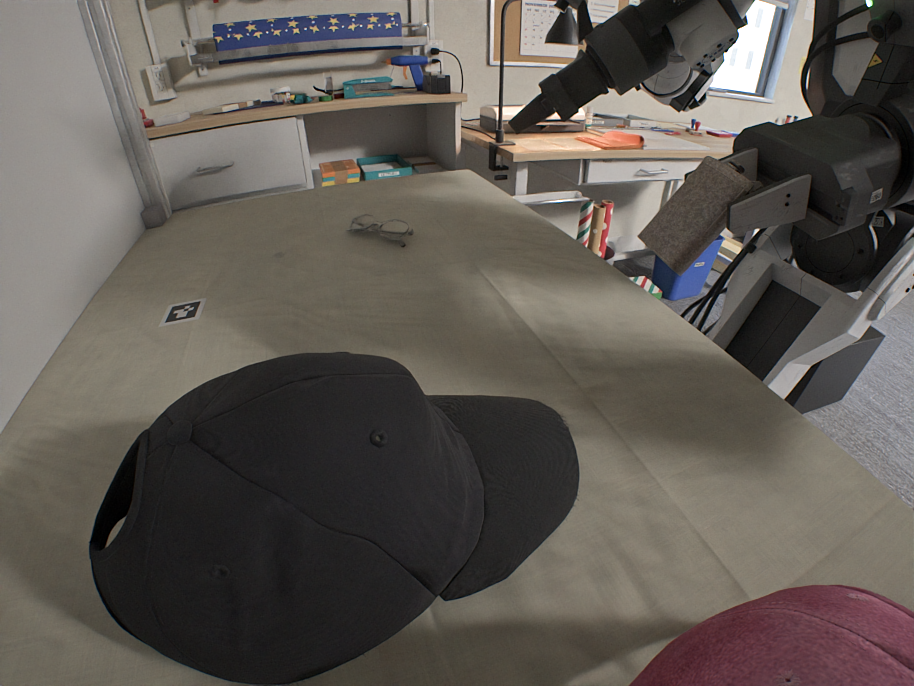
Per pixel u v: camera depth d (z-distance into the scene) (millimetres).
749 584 217
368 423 175
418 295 500
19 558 219
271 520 148
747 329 499
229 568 144
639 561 237
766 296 482
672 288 1865
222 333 440
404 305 482
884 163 202
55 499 259
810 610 122
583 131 1456
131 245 665
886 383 1396
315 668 173
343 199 814
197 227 724
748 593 213
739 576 222
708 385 367
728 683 111
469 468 227
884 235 375
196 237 682
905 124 200
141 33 1091
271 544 149
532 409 290
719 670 119
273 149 1132
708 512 261
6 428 313
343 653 175
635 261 2255
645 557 239
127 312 480
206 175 1103
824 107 367
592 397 359
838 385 1238
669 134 1522
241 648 153
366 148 1568
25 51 394
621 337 430
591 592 223
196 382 374
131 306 493
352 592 167
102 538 181
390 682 186
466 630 208
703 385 367
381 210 751
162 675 178
